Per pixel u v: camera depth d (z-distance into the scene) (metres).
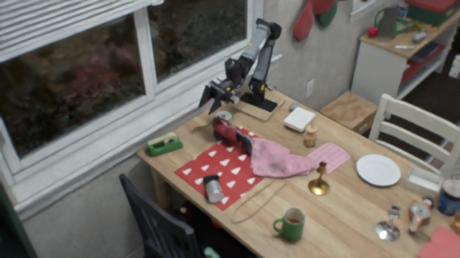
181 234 1.493
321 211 1.678
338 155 1.913
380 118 2.089
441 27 3.261
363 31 3.183
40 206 1.705
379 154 1.924
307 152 1.931
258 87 2.063
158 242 1.917
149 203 1.541
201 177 1.811
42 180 1.725
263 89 2.106
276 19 2.334
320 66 2.934
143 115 2.045
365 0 3.016
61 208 1.805
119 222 2.121
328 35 2.821
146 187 2.152
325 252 1.538
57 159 1.803
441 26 3.273
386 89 3.200
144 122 2.005
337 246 1.557
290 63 2.629
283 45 2.483
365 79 3.292
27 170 1.720
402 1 3.465
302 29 2.460
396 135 2.091
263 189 1.763
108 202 1.999
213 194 1.670
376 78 3.218
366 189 1.765
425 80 3.725
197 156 1.908
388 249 1.548
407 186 1.762
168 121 2.016
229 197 1.729
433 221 1.644
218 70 2.315
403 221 1.643
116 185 1.987
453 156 1.910
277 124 2.079
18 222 1.332
